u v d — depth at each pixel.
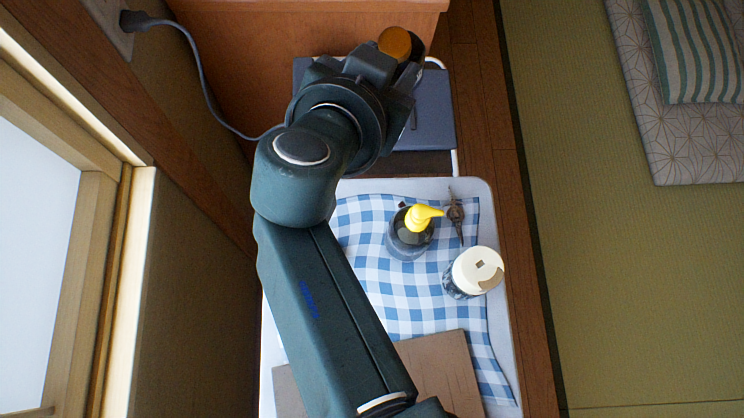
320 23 0.766
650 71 1.686
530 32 1.807
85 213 0.533
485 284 0.553
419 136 0.743
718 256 1.546
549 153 1.637
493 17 1.820
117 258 0.569
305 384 0.215
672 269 1.522
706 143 1.600
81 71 0.469
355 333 0.210
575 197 1.587
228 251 1.085
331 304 0.219
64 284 0.506
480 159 1.614
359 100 0.284
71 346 0.486
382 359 0.203
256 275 1.426
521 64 1.755
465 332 0.638
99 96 0.502
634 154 1.655
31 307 0.457
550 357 1.409
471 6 1.832
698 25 1.668
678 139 1.599
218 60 0.848
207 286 0.911
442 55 1.748
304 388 0.217
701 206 1.603
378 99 0.306
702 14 1.687
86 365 0.509
